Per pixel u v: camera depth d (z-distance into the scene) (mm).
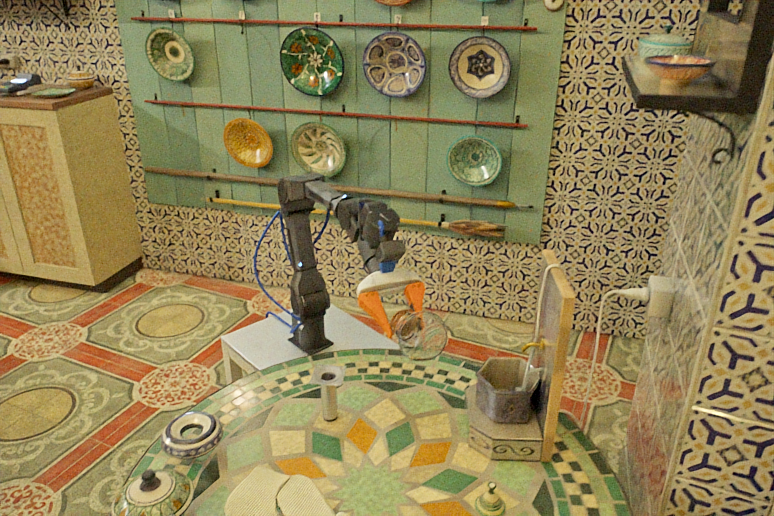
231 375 1607
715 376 969
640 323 2453
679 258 1200
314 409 1221
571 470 1073
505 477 1059
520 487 1039
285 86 2447
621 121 2170
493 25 2139
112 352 2400
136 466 1082
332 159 2486
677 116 2111
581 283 2455
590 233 2362
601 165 2249
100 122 2655
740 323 922
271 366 1351
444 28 2189
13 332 2531
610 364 2327
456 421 1188
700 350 970
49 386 2207
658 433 1195
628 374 2270
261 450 1118
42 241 2732
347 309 2698
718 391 977
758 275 885
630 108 2142
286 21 2312
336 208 1192
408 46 2191
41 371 2288
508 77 2138
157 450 1118
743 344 932
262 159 2557
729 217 889
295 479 1048
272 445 1129
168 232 2937
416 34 2224
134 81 2631
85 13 2588
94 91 2613
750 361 937
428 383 1296
